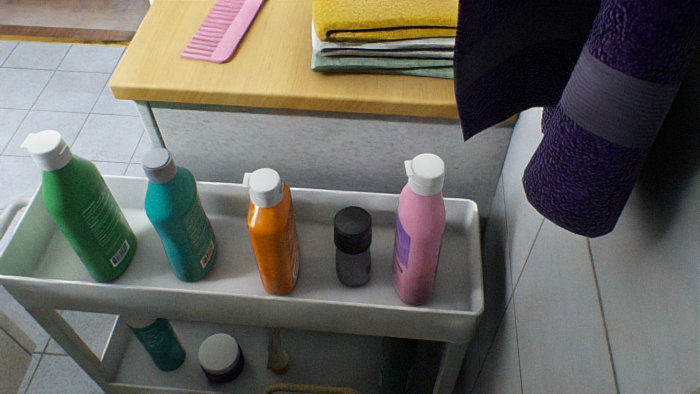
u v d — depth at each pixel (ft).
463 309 2.126
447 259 2.263
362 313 1.938
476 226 2.105
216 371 2.837
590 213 0.851
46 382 4.243
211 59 2.043
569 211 0.862
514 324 1.809
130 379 2.977
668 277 0.845
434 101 1.920
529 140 1.772
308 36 2.146
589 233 0.880
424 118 2.017
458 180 2.257
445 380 2.334
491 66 1.049
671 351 0.822
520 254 1.791
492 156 2.135
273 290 2.134
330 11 1.856
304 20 2.210
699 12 0.655
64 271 2.240
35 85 6.344
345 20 1.833
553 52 1.060
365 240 1.987
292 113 2.056
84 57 6.649
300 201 2.272
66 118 6.010
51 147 1.751
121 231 2.152
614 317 1.032
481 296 1.920
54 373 4.285
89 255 2.061
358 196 2.214
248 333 3.134
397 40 1.887
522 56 1.071
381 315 1.937
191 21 2.210
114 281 2.210
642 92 0.712
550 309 1.430
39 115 6.042
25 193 5.377
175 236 1.970
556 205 0.869
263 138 2.171
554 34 1.031
